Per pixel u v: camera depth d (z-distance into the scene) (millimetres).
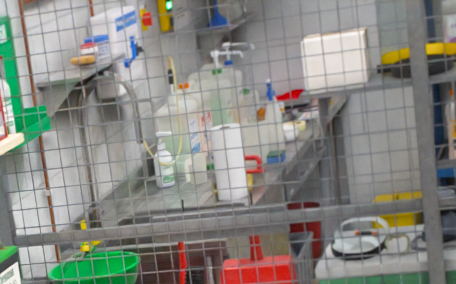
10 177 4197
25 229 3972
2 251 3831
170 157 5243
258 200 4741
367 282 3683
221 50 6703
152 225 3827
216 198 4913
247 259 3872
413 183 6703
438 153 6568
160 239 3866
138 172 5328
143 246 4407
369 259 3718
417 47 3433
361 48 3485
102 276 3916
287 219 3681
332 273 3712
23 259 4256
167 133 5204
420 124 3480
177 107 5320
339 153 6719
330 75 3627
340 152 6716
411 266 3629
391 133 6679
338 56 3607
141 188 5291
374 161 6745
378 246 3715
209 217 3796
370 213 3594
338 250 3860
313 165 5957
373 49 6606
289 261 3702
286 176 5194
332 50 3608
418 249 3714
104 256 4327
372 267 3668
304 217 3661
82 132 4655
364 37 3603
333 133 6782
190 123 5435
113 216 4912
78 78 4367
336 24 6639
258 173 5050
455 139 6148
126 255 3872
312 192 6899
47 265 4311
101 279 4063
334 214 3630
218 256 4332
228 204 4782
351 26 6616
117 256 3883
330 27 6653
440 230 3535
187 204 4907
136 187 5294
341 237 3632
